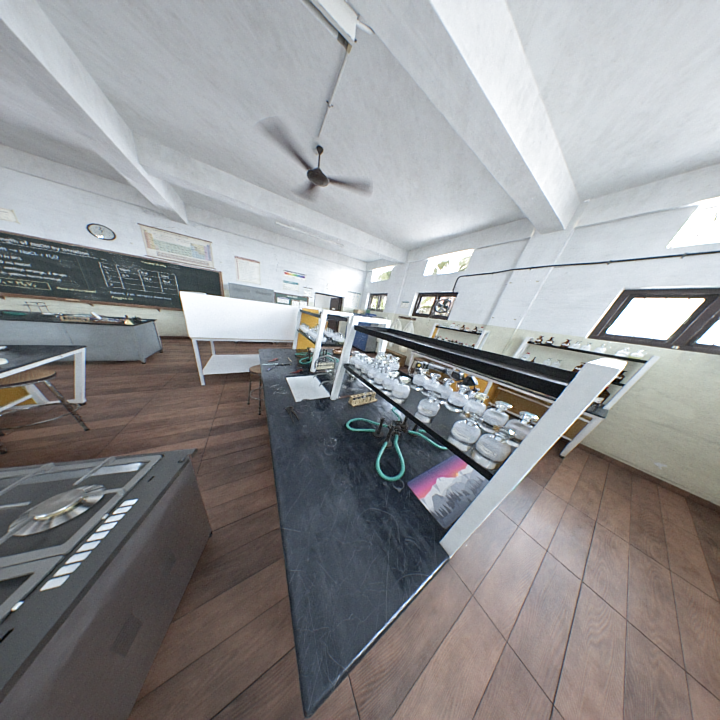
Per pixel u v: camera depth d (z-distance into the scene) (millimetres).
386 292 5119
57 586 340
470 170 1814
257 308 2263
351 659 332
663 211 1656
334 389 1212
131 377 2335
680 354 1623
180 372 2654
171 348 3591
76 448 1301
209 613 713
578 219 2234
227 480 1226
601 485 1641
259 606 746
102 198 3006
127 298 3624
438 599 832
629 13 843
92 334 2377
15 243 2806
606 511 1391
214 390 2304
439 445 940
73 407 1686
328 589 410
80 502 474
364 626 369
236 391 2354
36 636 292
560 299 2238
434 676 651
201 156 2142
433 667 667
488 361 637
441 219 2753
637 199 1732
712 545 1248
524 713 609
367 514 573
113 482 542
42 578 347
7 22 934
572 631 795
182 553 690
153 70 1338
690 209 1557
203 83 1377
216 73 1302
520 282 2514
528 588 910
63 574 354
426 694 617
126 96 1558
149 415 1719
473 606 826
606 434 1989
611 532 1240
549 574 975
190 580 787
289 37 1073
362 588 419
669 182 1598
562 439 2278
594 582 968
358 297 6207
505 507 1311
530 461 370
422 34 824
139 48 1222
